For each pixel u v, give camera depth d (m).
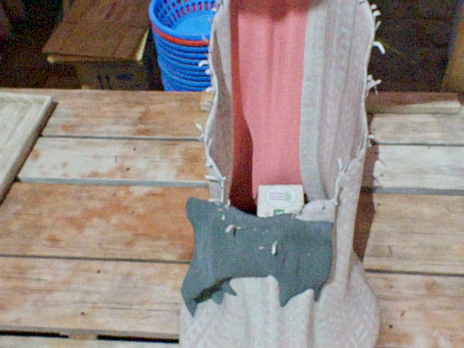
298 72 0.815
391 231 0.964
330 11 0.756
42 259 0.966
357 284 0.755
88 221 1.013
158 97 1.227
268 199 0.848
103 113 1.202
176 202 1.031
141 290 0.916
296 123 0.847
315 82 0.819
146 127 1.167
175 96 1.226
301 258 0.624
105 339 0.931
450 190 1.022
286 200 0.845
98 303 0.905
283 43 0.803
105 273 0.941
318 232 0.597
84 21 1.988
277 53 0.815
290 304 0.658
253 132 0.861
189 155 1.107
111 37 1.918
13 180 1.106
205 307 0.753
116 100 1.228
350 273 0.737
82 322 0.885
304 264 0.627
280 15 0.794
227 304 0.704
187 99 1.217
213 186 0.691
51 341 0.867
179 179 1.068
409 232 0.961
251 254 0.621
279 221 0.610
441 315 0.860
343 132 0.737
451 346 0.828
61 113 1.209
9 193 1.067
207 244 0.662
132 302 0.902
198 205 0.666
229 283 0.681
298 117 0.843
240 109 0.834
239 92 0.820
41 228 1.009
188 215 0.678
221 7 0.724
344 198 0.635
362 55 0.685
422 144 1.100
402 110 1.144
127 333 0.879
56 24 2.680
